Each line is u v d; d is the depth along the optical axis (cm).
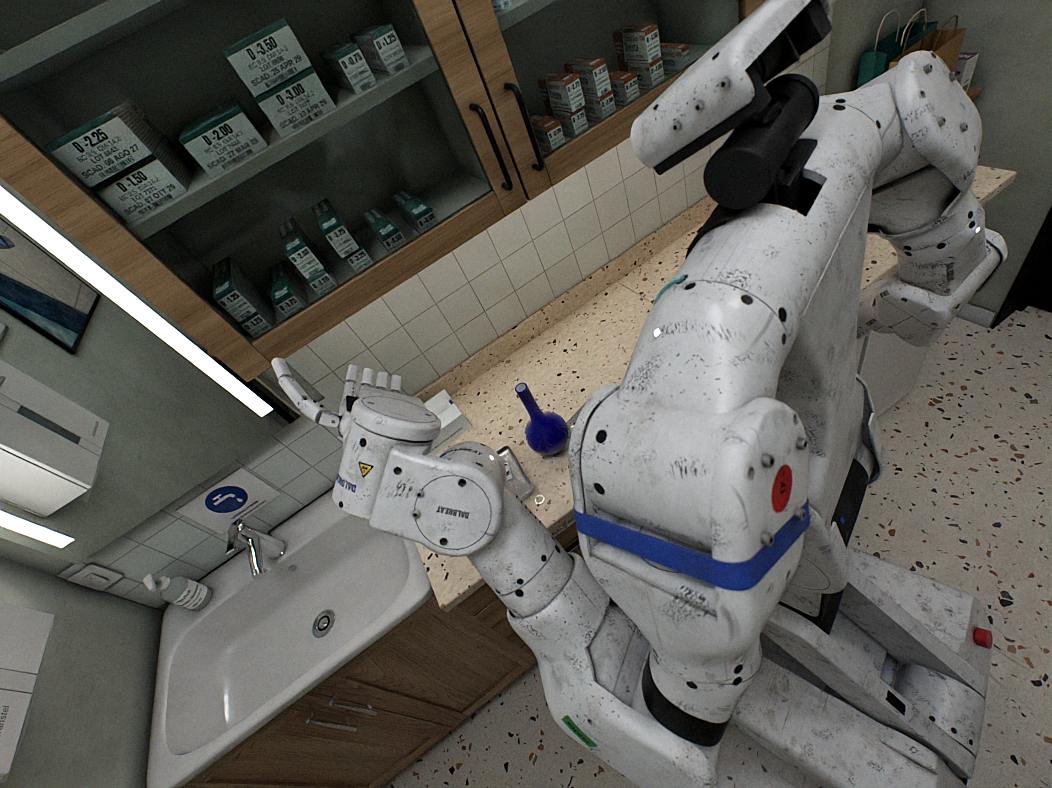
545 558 42.0
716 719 35.6
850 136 38.8
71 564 106.7
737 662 33.2
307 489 126.7
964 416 165.1
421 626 108.6
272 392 104.7
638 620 34.6
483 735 152.6
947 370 177.8
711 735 36.3
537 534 42.6
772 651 123.2
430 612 106.0
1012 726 115.0
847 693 95.8
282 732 104.0
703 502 26.8
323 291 79.0
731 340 29.6
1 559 98.2
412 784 150.6
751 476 25.8
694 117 30.4
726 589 26.6
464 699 141.9
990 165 152.3
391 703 119.5
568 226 122.6
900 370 155.4
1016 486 146.5
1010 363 171.4
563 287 132.7
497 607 107.7
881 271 108.8
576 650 40.7
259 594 122.1
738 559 26.0
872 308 74.6
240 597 119.9
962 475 153.5
